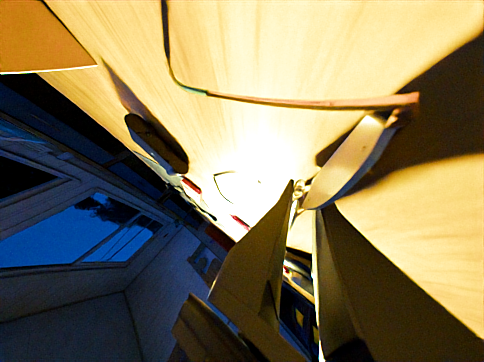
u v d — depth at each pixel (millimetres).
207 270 3021
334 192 50
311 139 71
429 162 58
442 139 53
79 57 161
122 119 288
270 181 122
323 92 56
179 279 3097
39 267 2125
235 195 213
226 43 66
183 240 3667
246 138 100
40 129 1241
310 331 652
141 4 83
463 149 53
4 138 1273
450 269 90
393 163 62
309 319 659
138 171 2351
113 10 99
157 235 3347
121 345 2526
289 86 61
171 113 143
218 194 275
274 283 57
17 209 1723
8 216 1722
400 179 65
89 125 1781
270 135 84
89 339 2361
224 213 400
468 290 96
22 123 1189
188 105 115
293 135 75
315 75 55
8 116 1156
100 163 1523
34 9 146
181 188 534
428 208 70
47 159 1692
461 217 68
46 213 1853
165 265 3363
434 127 51
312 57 52
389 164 63
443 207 67
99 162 1515
